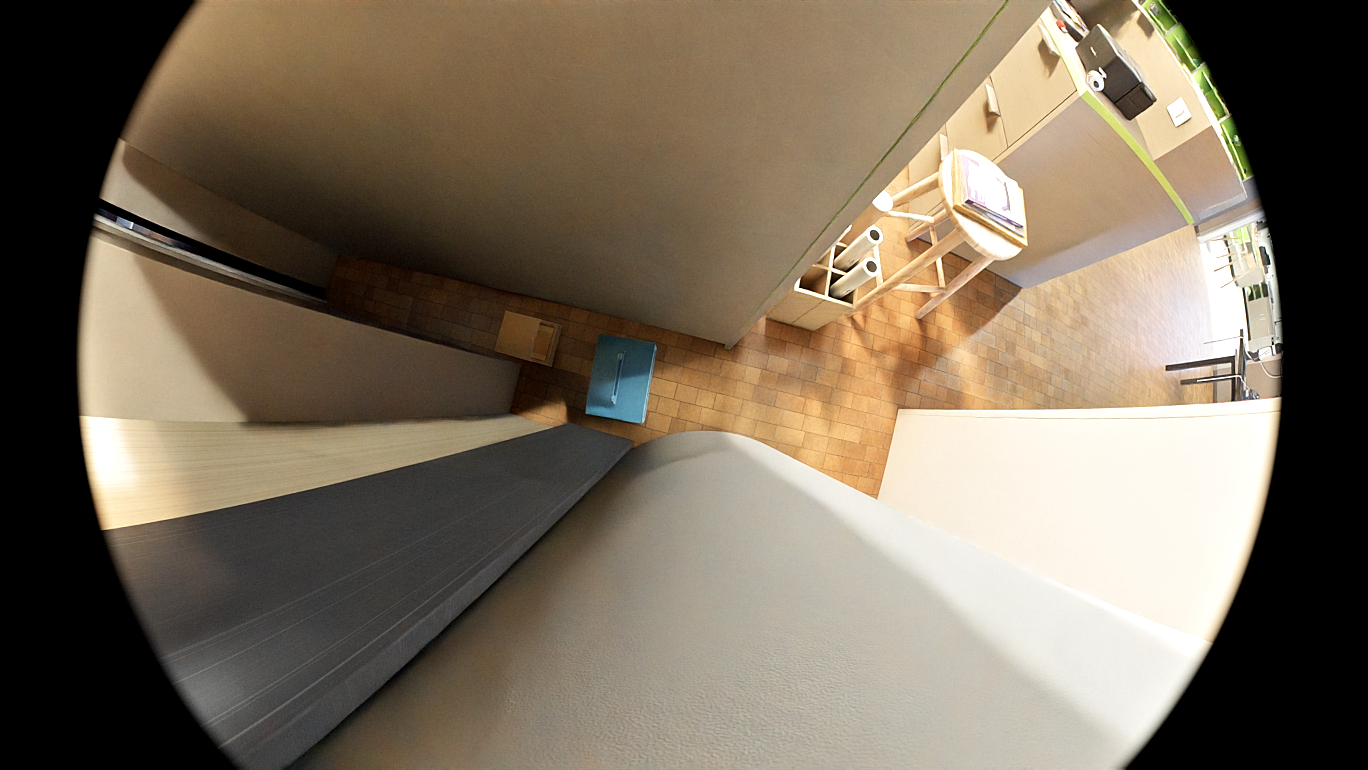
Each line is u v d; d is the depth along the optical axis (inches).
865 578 6.90
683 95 9.10
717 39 6.87
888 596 5.95
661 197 15.43
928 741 2.23
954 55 4.96
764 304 26.72
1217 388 46.25
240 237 29.55
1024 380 49.83
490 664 5.28
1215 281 54.64
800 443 49.02
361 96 9.50
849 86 7.13
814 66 6.90
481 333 50.51
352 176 17.27
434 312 50.85
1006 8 3.21
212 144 10.38
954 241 29.46
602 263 26.78
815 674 4.07
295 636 3.49
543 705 4.00
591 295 38.45
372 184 18.41
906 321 50.76
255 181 17.98
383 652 4.66
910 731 2.50
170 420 6.33
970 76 5.22
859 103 7.54
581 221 19.90
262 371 12.56
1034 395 49.55
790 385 49.81
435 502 12.67
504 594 9.29
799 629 5.34
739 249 18.79
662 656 5.12
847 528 10.58
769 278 21.61
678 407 49.52
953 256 51.93
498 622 7.26
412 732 3.09
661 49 7.51
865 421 49.29
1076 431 18.97
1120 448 14.19
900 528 10.82
